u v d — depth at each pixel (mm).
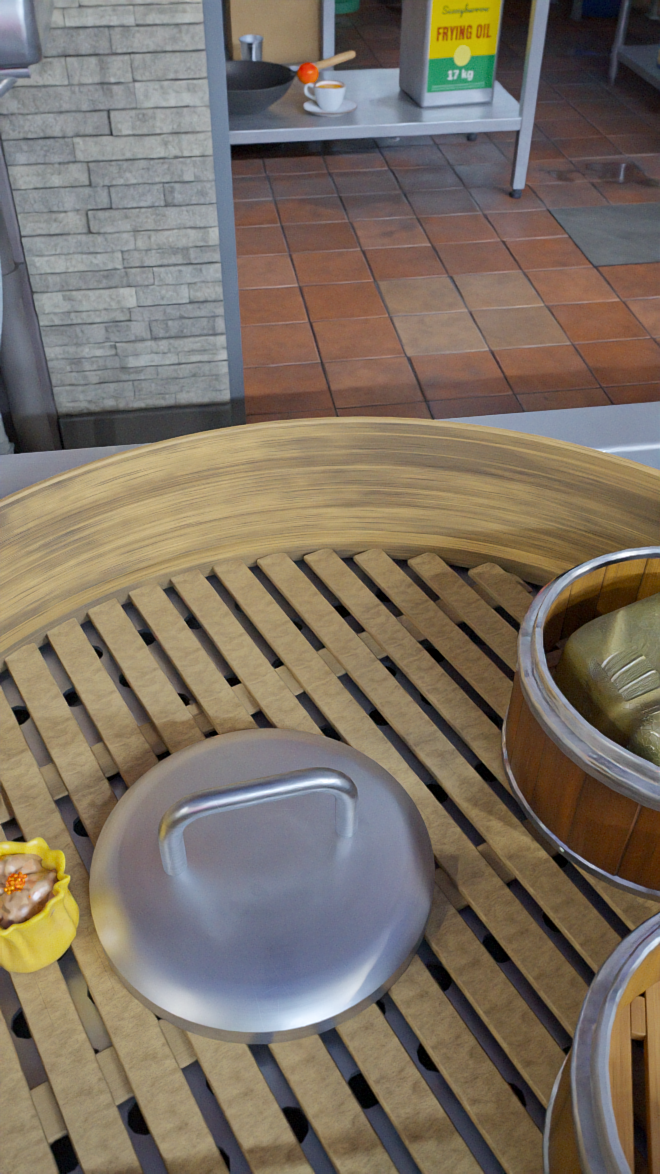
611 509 454
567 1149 264
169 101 1618
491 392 2272
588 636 366
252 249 2850
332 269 2753
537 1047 319
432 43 2914
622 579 413
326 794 370
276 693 431
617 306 2589
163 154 1677
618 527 458
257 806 365
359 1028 323
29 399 1855
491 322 2522
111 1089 313
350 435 467
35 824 381
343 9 4896
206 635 470
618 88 3998
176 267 1804
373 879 345
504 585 483
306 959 323
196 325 1888
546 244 2877
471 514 489
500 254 2826
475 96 3045
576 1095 254
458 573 503
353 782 342
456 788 394
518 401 2249
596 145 3500
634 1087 310
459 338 2463
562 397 2257
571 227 2966
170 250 1789
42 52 1173
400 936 333
